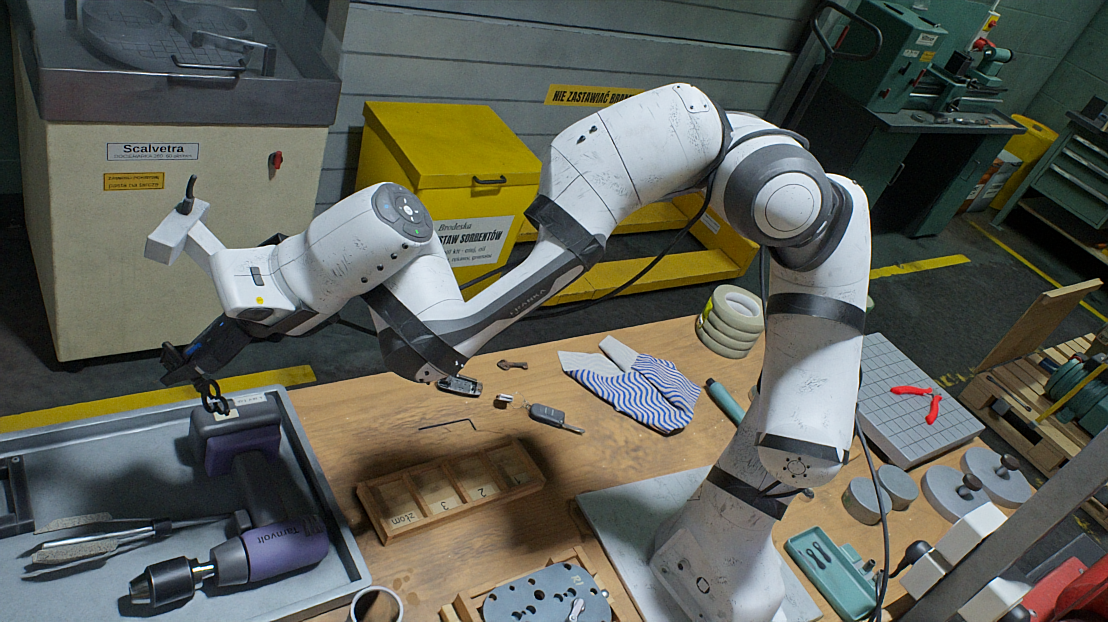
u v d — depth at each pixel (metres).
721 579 1.081
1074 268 5.328
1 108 2.230
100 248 1.914
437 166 2.357
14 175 2.367
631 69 3.219
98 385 2.123
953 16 4.422
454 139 2.526
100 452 1.015
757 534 1.083
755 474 1.035
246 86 1.830
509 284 0.793
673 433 1.406
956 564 1.067
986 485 1.552
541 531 1.148
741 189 0.769
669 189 0.818
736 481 1.044
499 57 2.830
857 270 0.871
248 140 1.934
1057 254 5.436
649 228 3.707
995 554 1.026
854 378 0.922
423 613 0.992
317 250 0.743
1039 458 3.276
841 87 3.803
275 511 0.972
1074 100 5.619
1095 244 5.222
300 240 0.763
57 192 1.770
